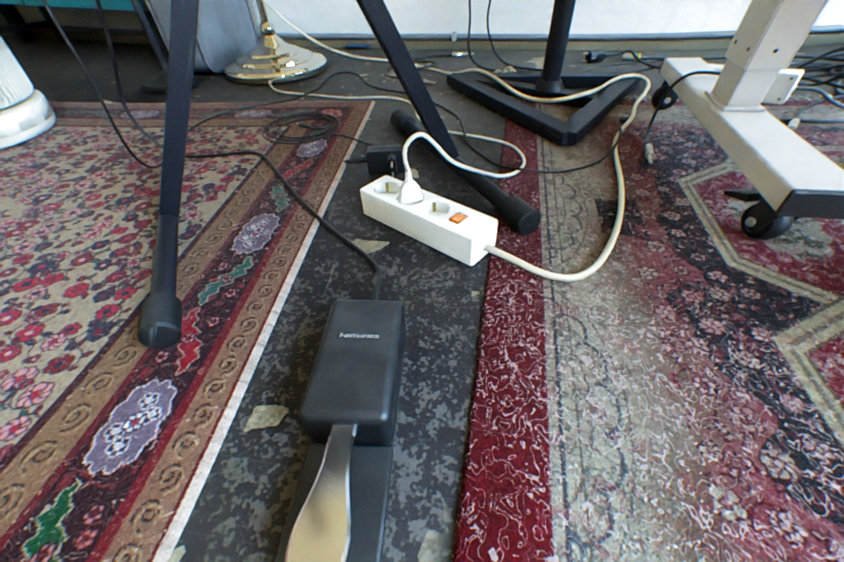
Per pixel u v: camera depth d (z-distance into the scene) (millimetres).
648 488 287
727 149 542
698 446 309
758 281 445
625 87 889
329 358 328
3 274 503
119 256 524
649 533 266
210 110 958
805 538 264
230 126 872
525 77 989
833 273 450
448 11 1299
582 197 594
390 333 346
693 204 569
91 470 313
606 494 285
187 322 429
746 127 537
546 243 512
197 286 474
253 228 563
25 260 524
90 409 354
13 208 627
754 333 390
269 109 948
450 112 894
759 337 386
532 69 1133
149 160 751
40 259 525
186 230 566
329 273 490
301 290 469
